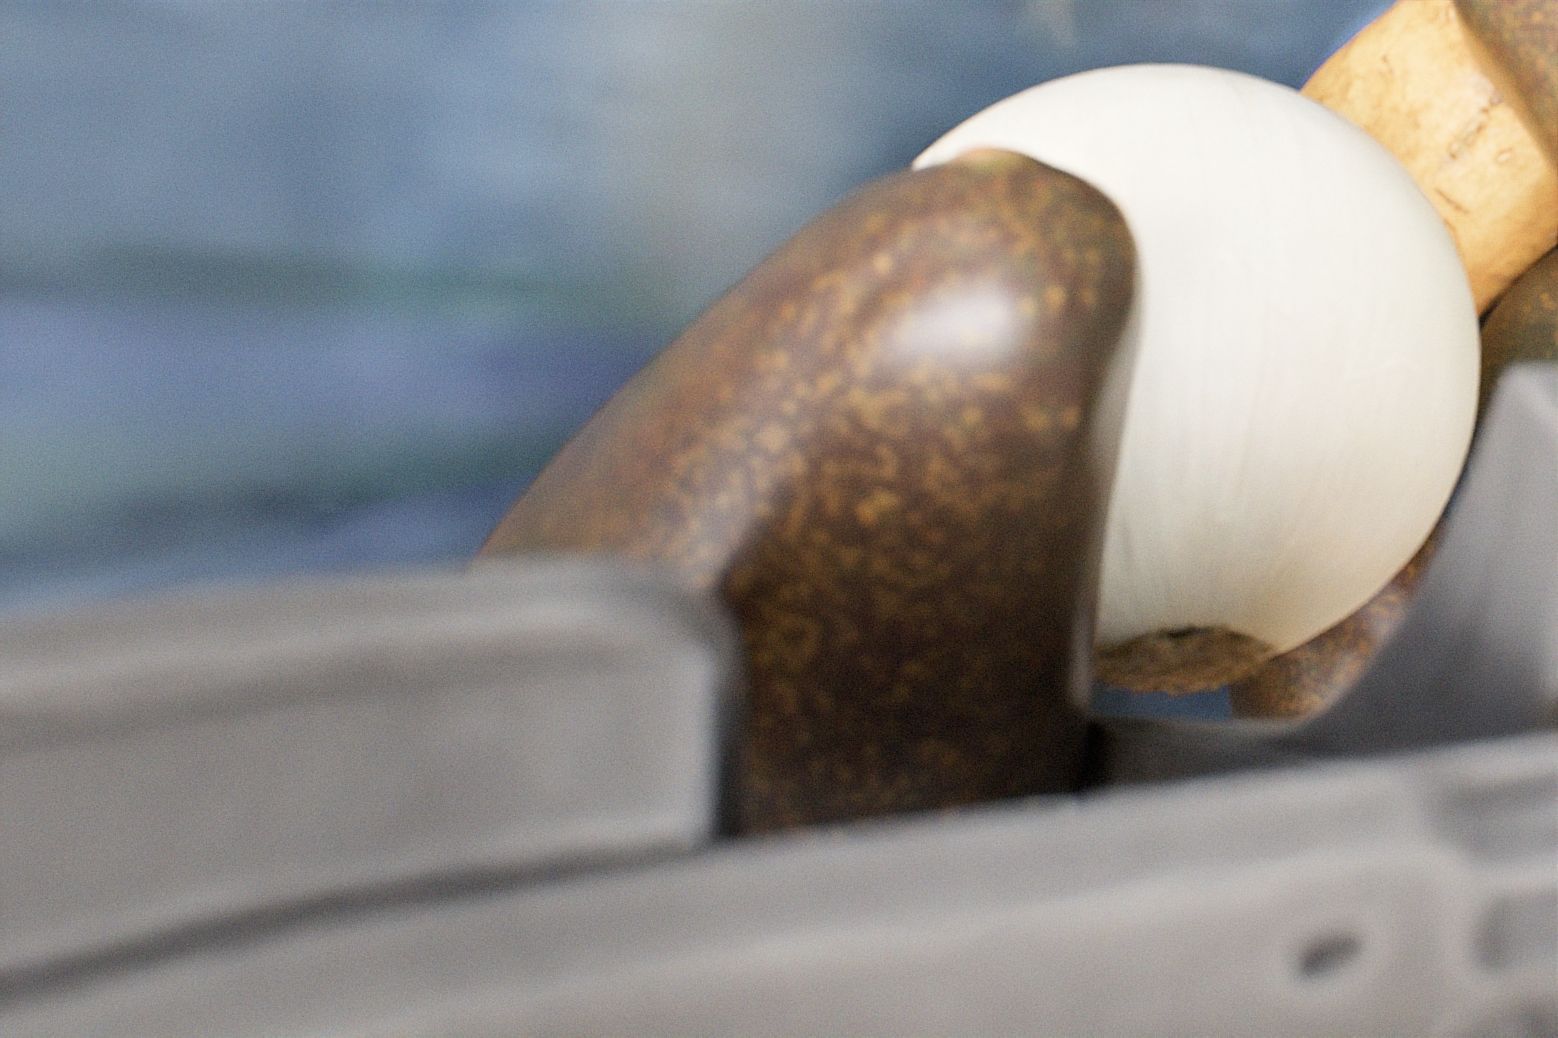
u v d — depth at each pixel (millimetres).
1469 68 221
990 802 132
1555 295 228
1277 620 182
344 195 143
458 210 154
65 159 126
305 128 138
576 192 164
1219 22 246
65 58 123
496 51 148
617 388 179
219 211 135
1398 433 178
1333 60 244
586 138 162
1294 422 168
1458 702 82
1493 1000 52
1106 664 181
